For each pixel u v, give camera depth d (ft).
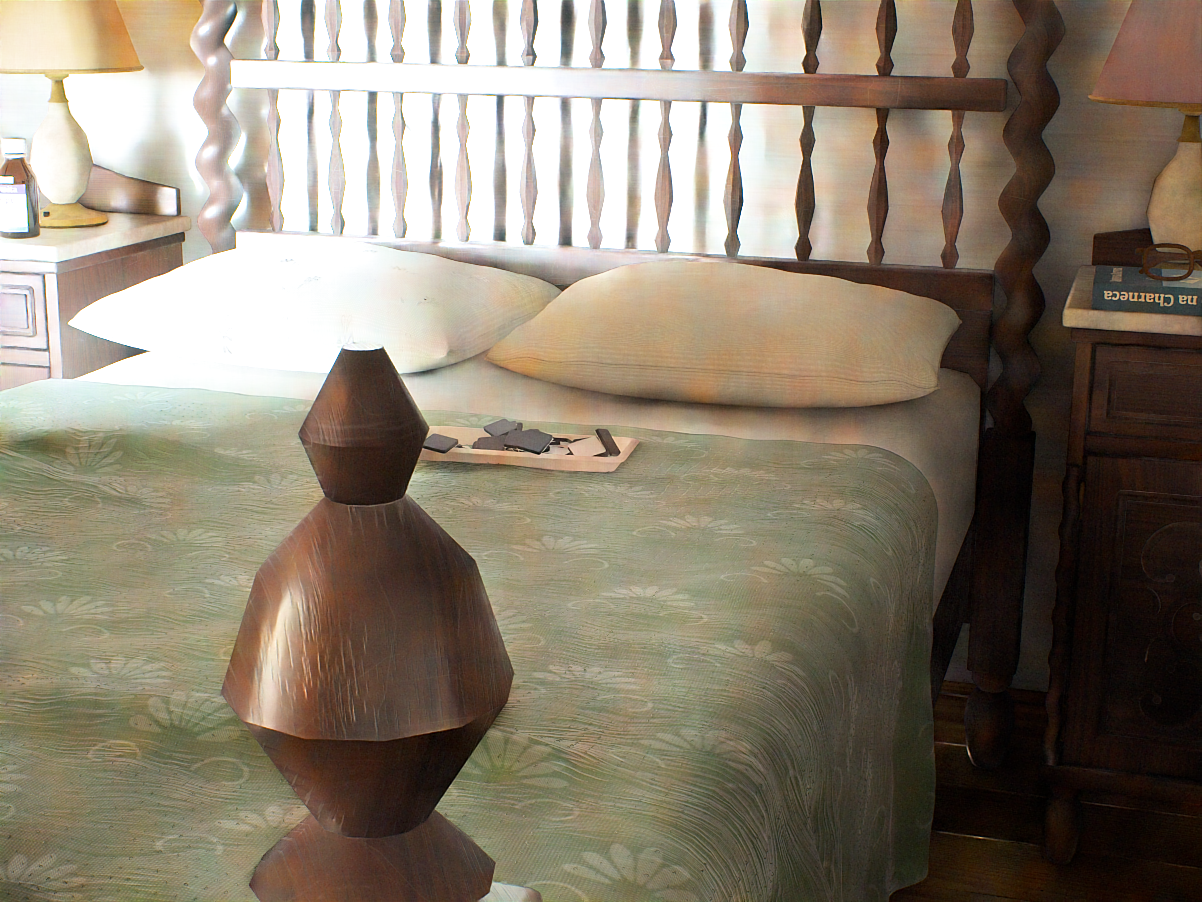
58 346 7.845
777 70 7.790
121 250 8.205
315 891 1.304
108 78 8.755
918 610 5.451
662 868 3.108
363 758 1.246
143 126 8.759
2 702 3.714
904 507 5.528
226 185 8.442
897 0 7.573
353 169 8.485
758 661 4.067
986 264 7.719
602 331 6.548
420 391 6.897
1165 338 6.433
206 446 5.890
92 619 4.275
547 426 6.227
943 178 7.688
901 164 7.727
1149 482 6.594
